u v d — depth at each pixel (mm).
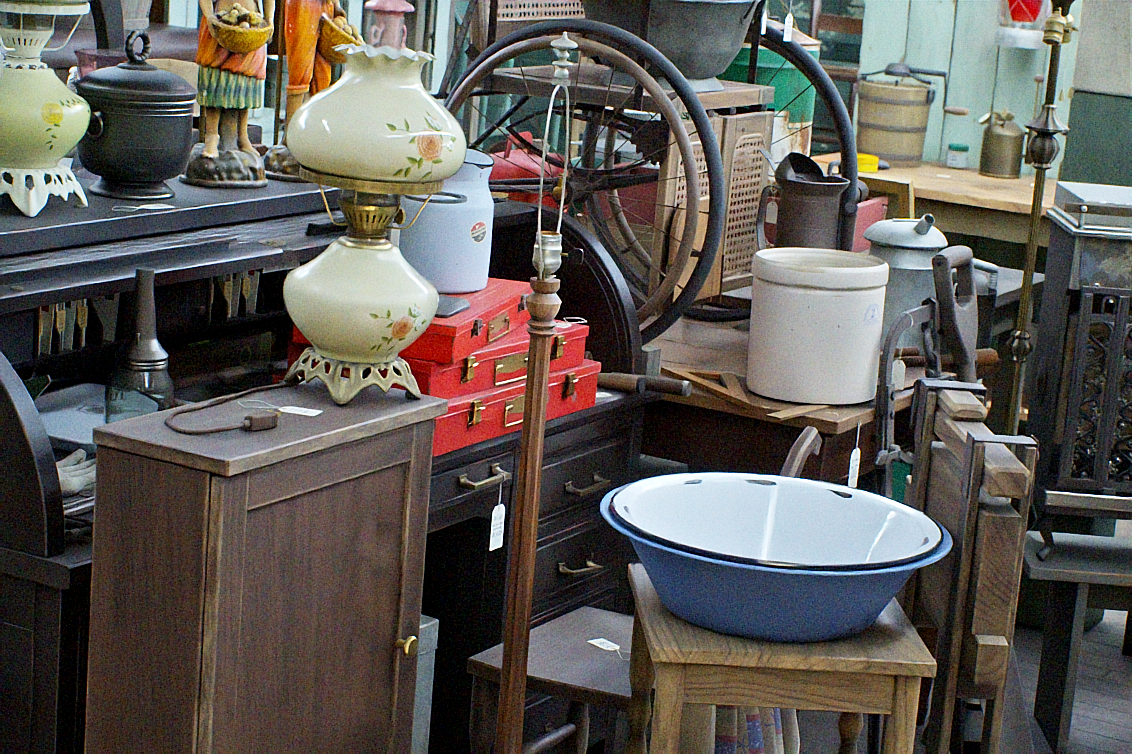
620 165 5283
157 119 3708
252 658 2918
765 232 5013
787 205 4511
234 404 3046
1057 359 4612
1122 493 4649
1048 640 4891
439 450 3603
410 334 3089
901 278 4659
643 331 4296
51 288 3211
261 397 3095
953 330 4369
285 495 2904
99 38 4135
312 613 3012
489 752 3705
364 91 3022
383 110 3000
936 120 7480
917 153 7287
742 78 4945
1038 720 4925
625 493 3251
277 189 3977
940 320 4376
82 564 2956
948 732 3222
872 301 4170
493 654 3685
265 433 2914
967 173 7260
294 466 2910
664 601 3167
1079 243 4524
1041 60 7285
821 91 4716
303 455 2923
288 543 2940
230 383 3902
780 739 3647
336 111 3004
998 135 7175
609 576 4231
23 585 2995
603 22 4399
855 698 3089
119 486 2872
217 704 2860
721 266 4513
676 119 4161
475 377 3690
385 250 3094
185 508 2825
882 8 7519
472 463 3755
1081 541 4859
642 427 4238
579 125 9658
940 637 3540
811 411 4130
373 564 3113
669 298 4360
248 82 3938
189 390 3886
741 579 3020
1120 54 5262
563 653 3716
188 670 2859
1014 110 7351
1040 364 4739
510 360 3766
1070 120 5341
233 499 2816
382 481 3096
